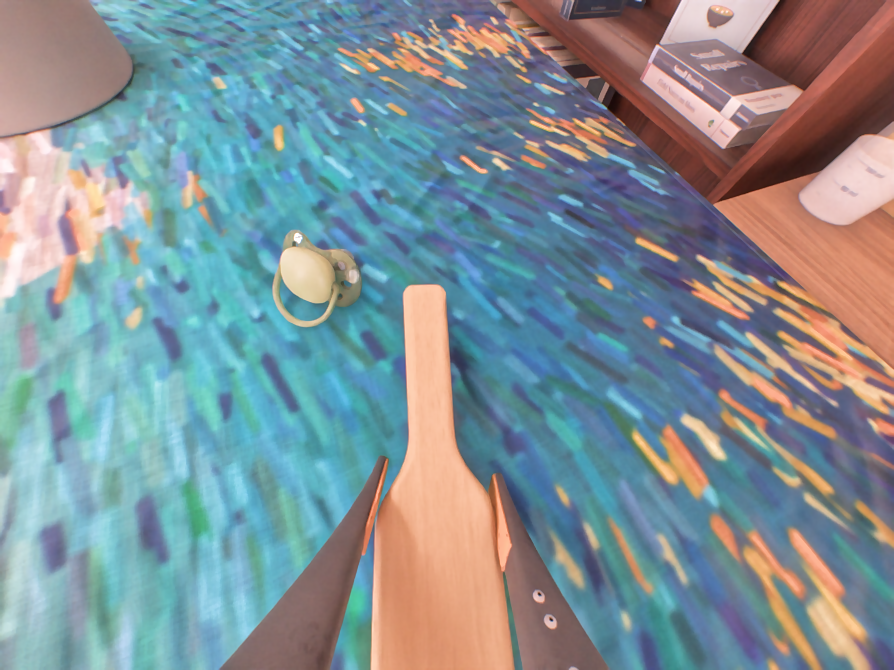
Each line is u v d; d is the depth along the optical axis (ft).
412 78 1.137
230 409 0.548
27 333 0.577
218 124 0.912
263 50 1.132
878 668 0.462
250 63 1.083
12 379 0.538
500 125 1.046
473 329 0.669
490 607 0.361
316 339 0.625
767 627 0.473
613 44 1.886
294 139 0.912
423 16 1.400
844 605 0.495
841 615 0.489
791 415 0.643
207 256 0.693
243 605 0.430
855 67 1.006
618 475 0.556
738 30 1.739
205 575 0.441
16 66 0.748
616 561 0.495
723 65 1.516
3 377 0.538
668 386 0.648
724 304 0.767
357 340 0.632
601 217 0.876
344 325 0.645
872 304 0.944
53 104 0.817
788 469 0.590
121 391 0.545
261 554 0.458
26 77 0.766
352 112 1.002
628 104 2.627
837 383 0.690
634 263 0.804
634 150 1.050
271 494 0.494
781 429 0.626
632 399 0.627
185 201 0.762
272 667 0.214
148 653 0.401
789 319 0.764
